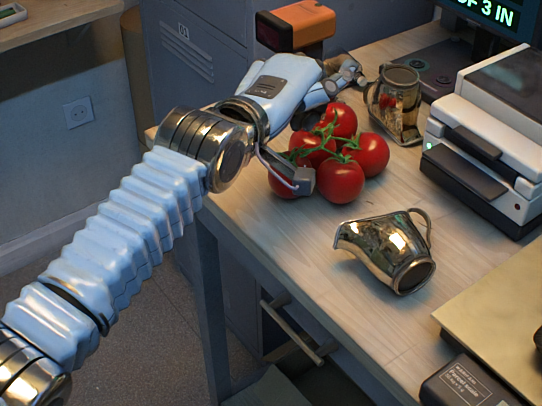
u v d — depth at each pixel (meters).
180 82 1.406
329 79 0.741
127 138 2.017
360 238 0.748
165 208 0.544
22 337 0.458
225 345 1.356
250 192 0.893
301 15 0.920
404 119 0.951
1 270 1.970
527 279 0.710
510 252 0.805
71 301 0.486
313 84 0.723
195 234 1.119
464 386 0.621
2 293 1.933
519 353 0.636
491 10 0.995
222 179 0.598
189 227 1.130
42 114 1.787
